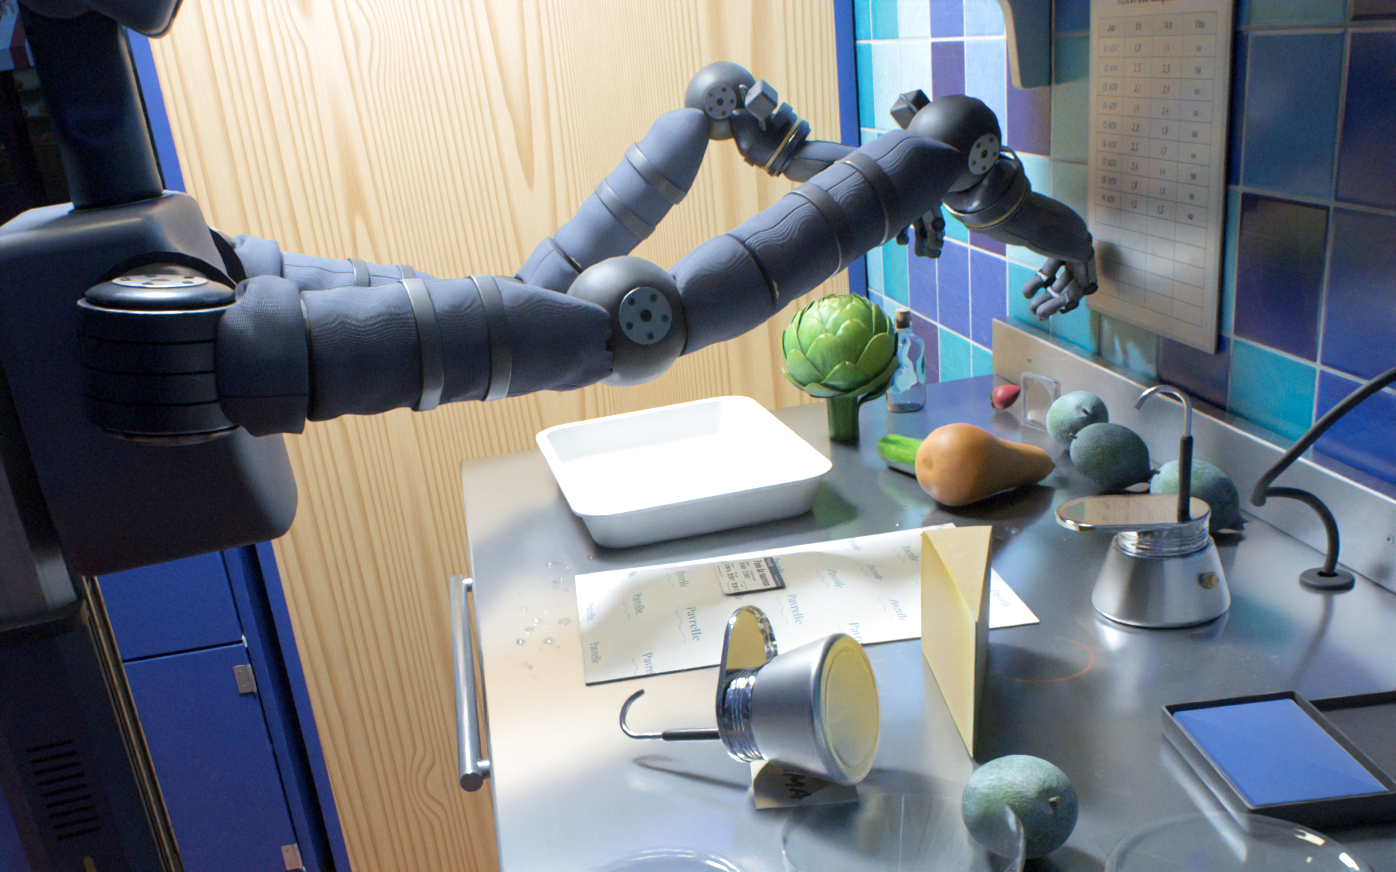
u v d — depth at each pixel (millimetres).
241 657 2027
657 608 958
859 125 1841
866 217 1022
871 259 1889
